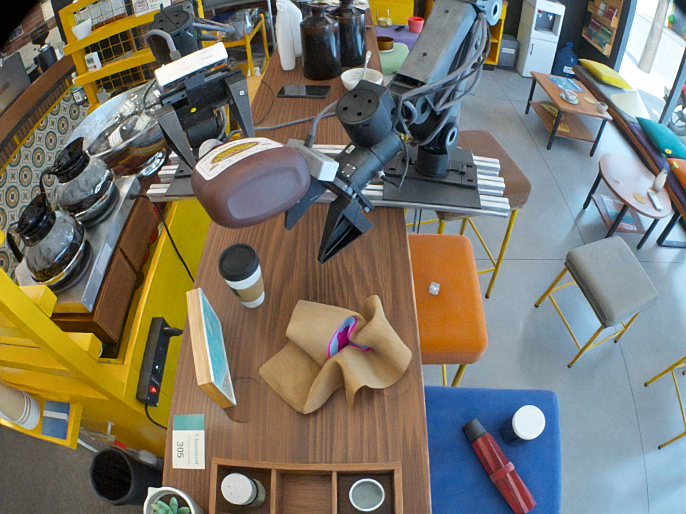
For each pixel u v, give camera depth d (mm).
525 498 679
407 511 469
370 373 560
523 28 2972
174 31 371
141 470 1232
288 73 1129
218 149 427
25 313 419
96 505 1299
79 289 652
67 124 2220
